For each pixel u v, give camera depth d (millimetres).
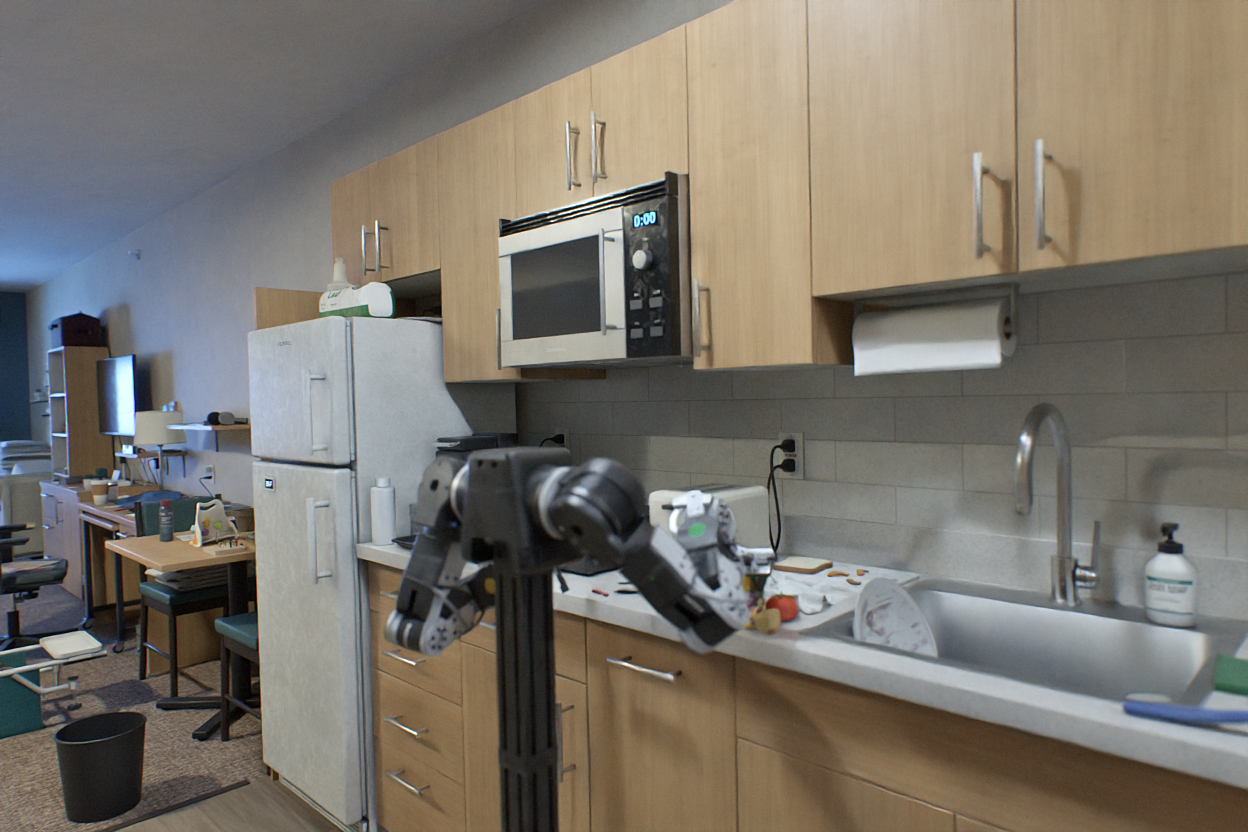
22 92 3236
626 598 1589
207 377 4878
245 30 2744
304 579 2403
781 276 1604
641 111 1853
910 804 1168
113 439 6445
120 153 4039
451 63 2954
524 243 2062
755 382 2050
